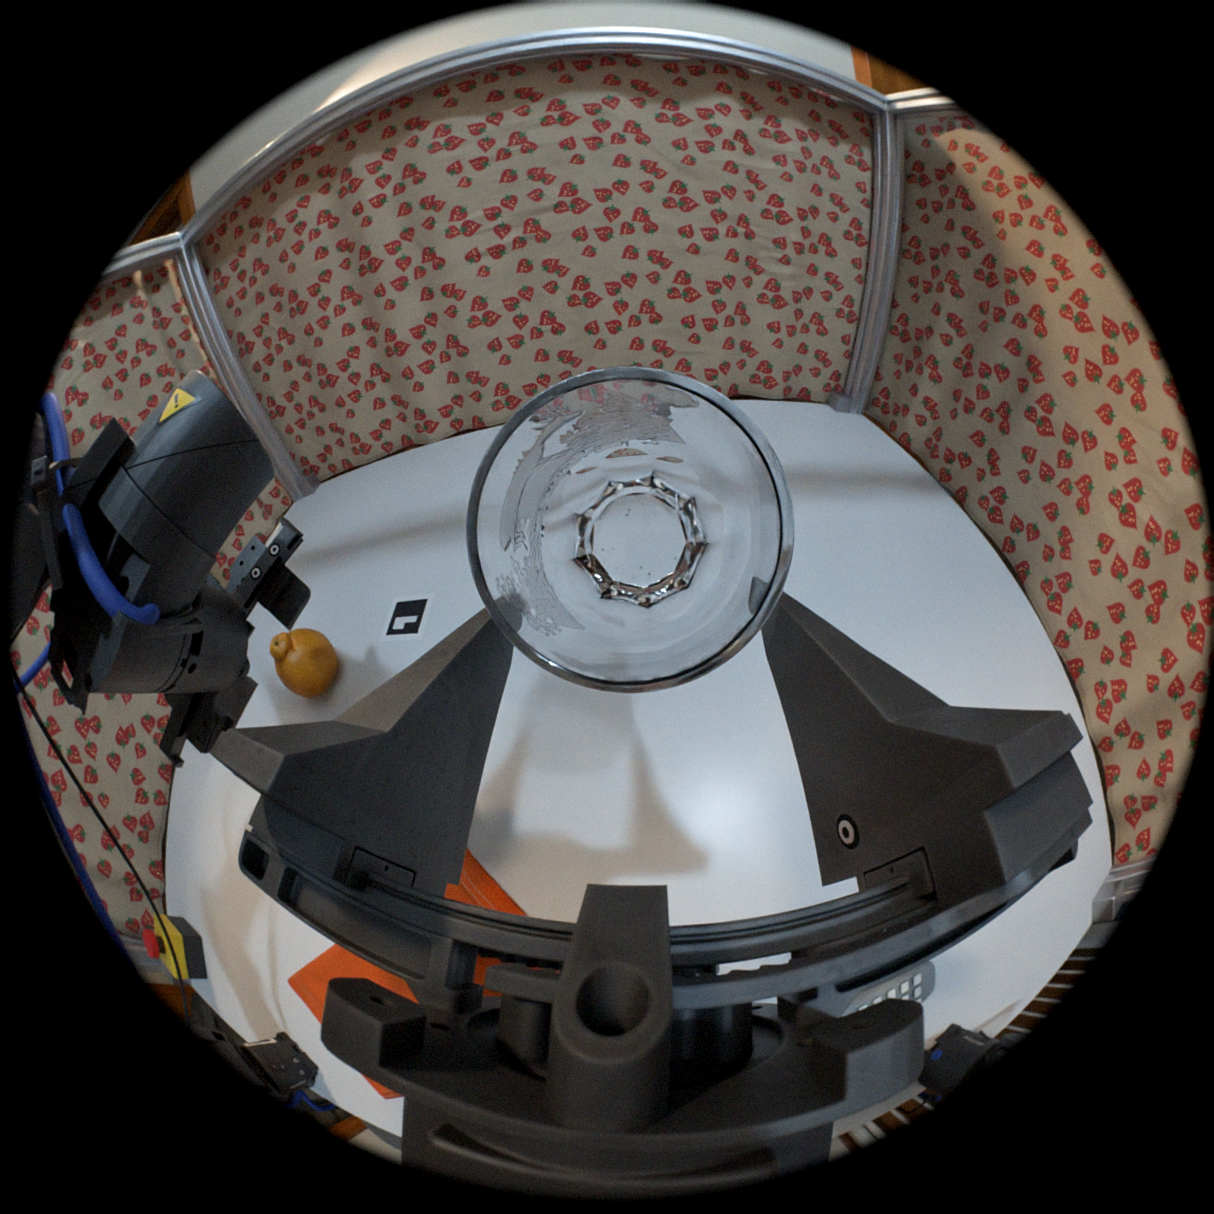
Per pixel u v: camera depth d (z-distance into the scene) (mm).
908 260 252
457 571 354
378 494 491
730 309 433
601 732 242
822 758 62
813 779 65
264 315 270
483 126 142
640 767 223
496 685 89
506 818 206
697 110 135
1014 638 223
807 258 342
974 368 248
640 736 237
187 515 50
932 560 304
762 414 529
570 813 207
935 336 291
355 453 565
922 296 276
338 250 248
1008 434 231
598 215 302
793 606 78
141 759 136
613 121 161
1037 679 186
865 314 386
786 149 169
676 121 159
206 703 99
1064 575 180
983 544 311
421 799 57
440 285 355
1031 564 243
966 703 202
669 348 509
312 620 336
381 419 531
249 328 270
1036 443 188
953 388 312
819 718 64
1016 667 204
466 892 168
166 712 210
